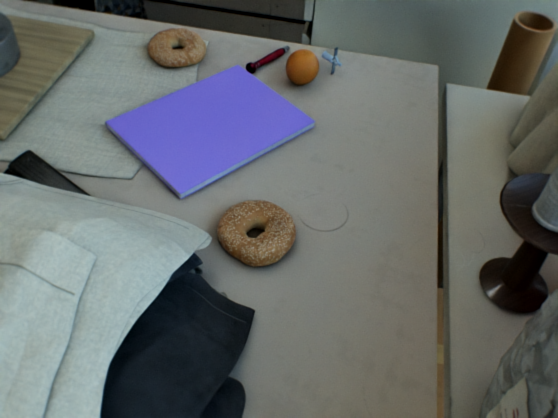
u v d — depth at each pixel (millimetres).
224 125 786
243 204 667
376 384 556
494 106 925
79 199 589
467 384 595
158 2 2229
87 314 421
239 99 827
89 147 755
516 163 802
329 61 890
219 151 751
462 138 865
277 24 2202
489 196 785
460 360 613
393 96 876
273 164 757
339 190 732
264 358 567
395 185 744
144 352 453
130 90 844
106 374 431
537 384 432
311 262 651
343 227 690
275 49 944
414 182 750
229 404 514
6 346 387
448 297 669
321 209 708
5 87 806
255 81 859
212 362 507
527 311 655
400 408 541
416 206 721
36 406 370
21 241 421
